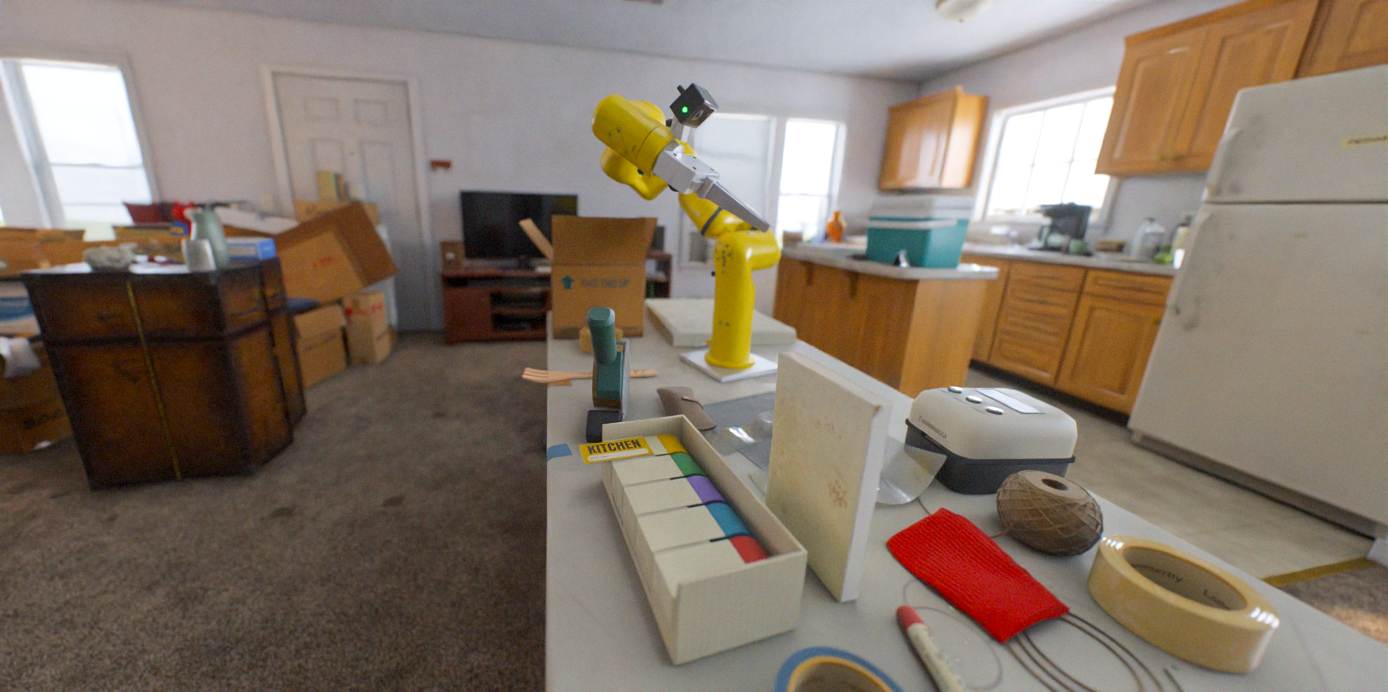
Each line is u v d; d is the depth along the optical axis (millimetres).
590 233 1197
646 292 4254
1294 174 1744
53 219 3292
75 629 1157
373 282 3237
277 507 1641
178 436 1708
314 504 1661
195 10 3147
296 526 1545
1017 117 3581
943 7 2749
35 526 1510
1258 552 1550
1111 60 2912
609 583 443
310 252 3127
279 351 2067
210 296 1599
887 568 472
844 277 2251
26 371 1807
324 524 1567
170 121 3272
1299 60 1999
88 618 1187
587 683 349
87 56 3081
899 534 501
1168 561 441
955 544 480
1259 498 1861
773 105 4153
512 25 3314
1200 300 2004
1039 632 403
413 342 3662
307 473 1849
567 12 3069
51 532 1487
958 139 3758
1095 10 2824
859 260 2029
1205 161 2286
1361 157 1599
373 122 3546
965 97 3675
